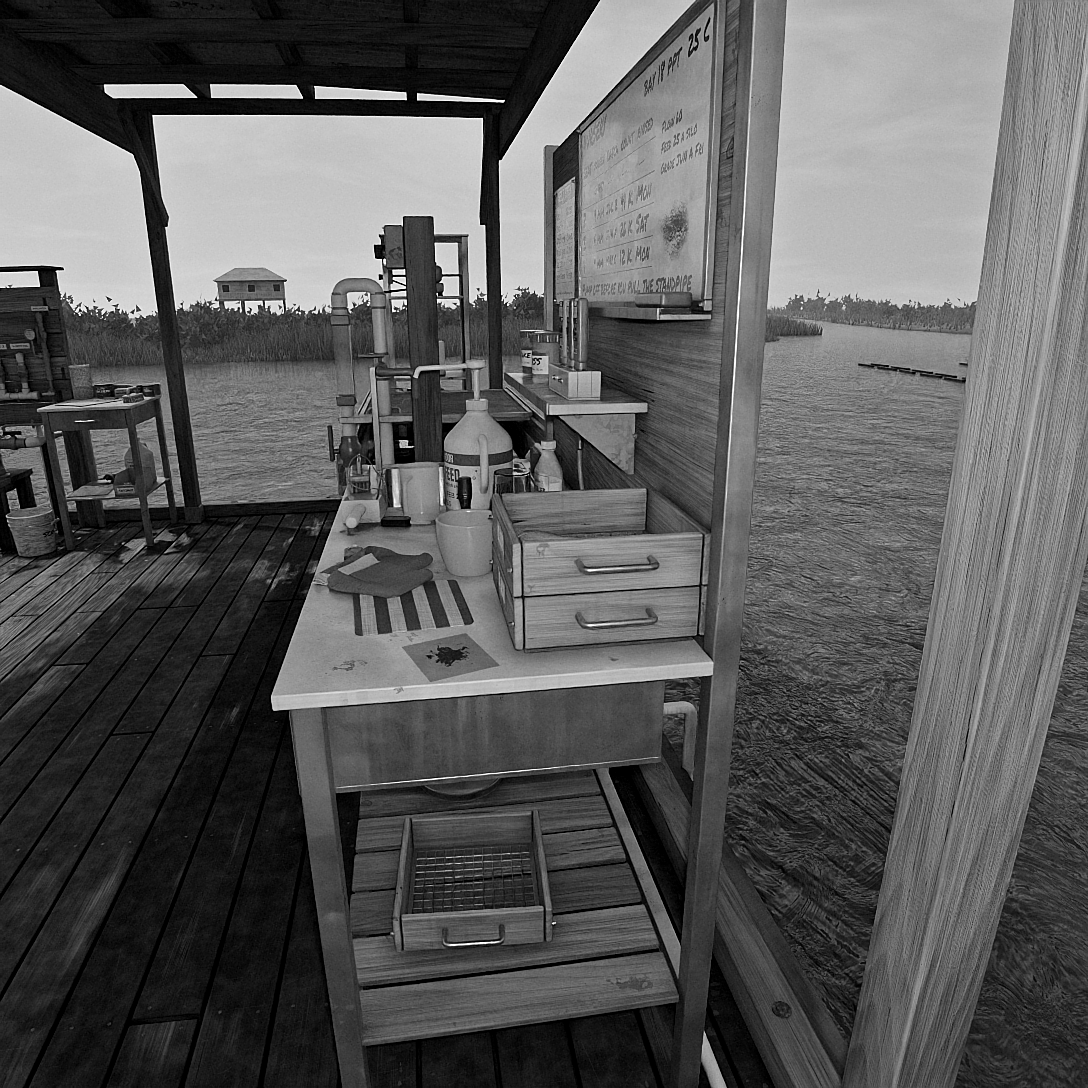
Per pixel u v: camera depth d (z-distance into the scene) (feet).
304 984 5.125
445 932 4.220
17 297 14.465
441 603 4.040
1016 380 1.938
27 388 14.878
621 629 3.448
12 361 14.791
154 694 9.054
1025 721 2.193
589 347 5.791
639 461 4.627
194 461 16.077
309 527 15.898
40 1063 4.502
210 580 12.856
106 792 7.190
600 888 4.819
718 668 3.422
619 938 4.426
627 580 3.379
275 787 7.294
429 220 7.100
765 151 2.784
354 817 6.865
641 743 3.673
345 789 3.498
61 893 5.955
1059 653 2.137
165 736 8.159
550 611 3.365
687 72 3.394
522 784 5.893
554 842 5.246
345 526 5.471
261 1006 4.950
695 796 3.725
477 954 4.321
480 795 5.714
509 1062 4.576
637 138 4.199
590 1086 4.421
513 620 3.370
